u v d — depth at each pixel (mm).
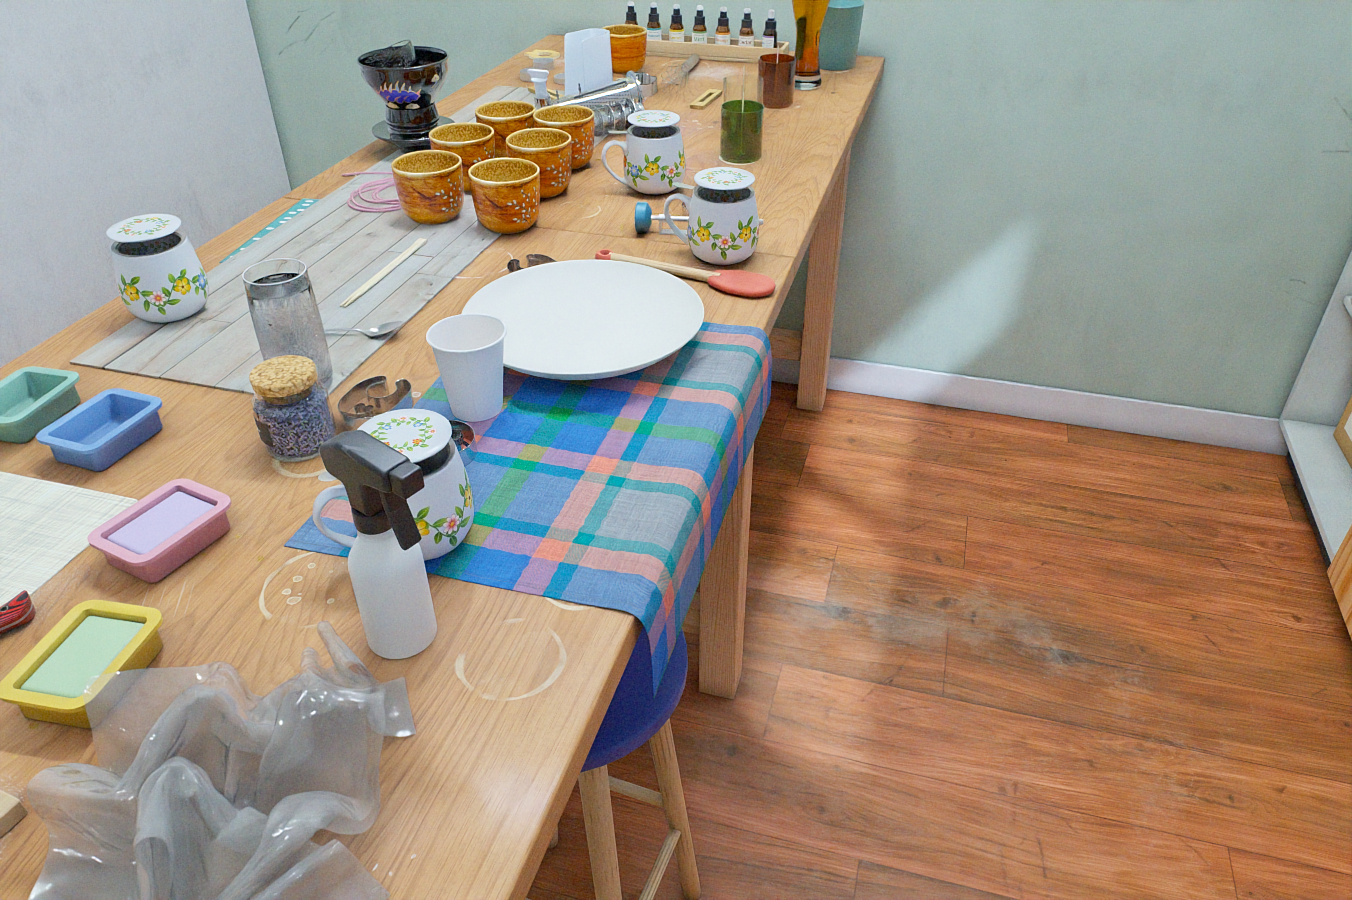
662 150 1484
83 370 1110
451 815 646
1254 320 2340
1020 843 1618
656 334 1150
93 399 1002
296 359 960
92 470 954
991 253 2426
